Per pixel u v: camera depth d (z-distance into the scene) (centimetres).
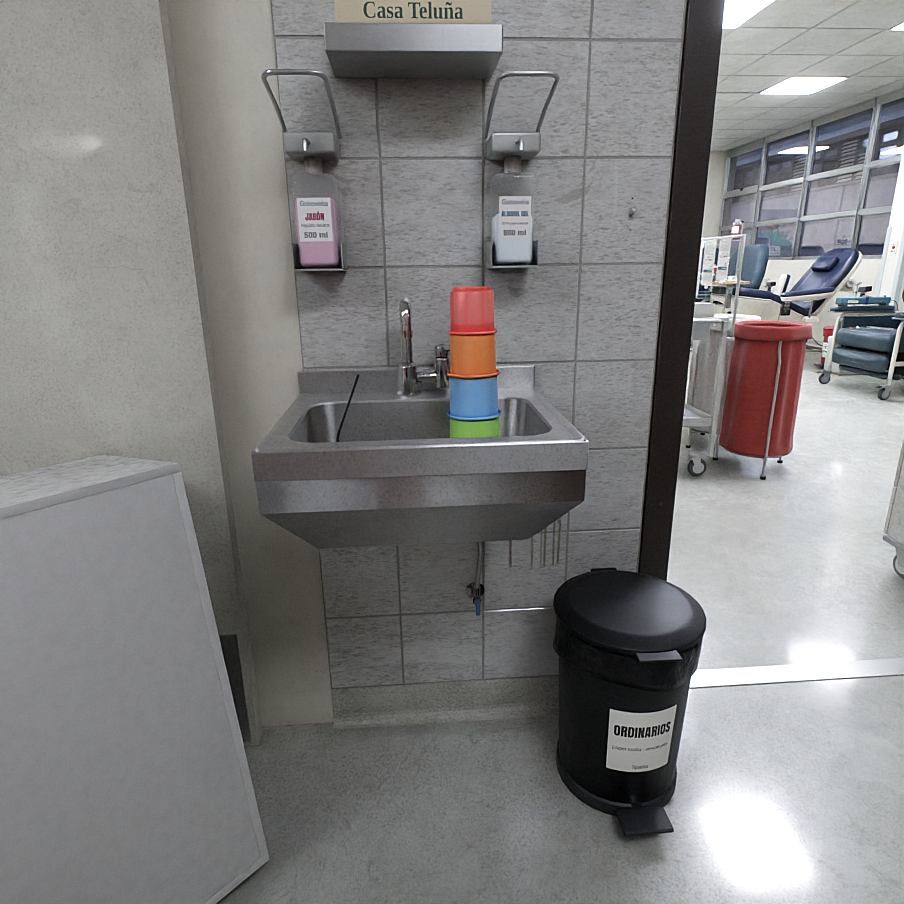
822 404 474.1
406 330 103.9
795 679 164.0
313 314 121.7
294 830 122.6
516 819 124.3
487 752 141.4
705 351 354.1
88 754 88.0
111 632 89.8
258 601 140.3
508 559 141.1
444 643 146.6
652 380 131.0
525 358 127.4
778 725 148.3
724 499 288.8
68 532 85.3
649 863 114.8
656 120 115.7
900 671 166.5
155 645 94.6
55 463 119.8
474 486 90.7
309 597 140.9
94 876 89.0
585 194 118.7
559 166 116.8
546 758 139.4
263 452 86.7
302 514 91.0
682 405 132.4
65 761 85.8
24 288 110.0
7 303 110.5
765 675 165.7
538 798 129.1
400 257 119.7
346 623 143.0
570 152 116.2
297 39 107.6
